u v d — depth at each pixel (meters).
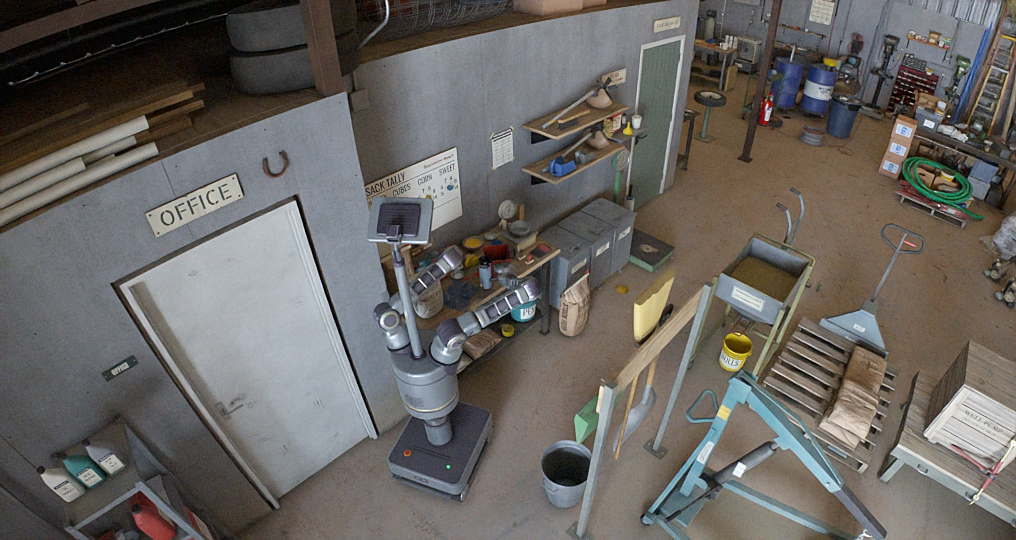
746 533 2.819
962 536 2.538
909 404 3.055
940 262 5.013
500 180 3.886
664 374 3.925
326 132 2.212
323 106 2.140
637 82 4.721
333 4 2.157
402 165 3.123
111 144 1.629
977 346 2.672
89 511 1.556
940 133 6.375
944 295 4.539
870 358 3.623
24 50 2.906
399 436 3.193
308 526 2.921
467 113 3.327
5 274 1.374
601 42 4.034
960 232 5.538
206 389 2.337
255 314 2.400
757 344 4.139
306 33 1.998
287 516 2.967
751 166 6.917
